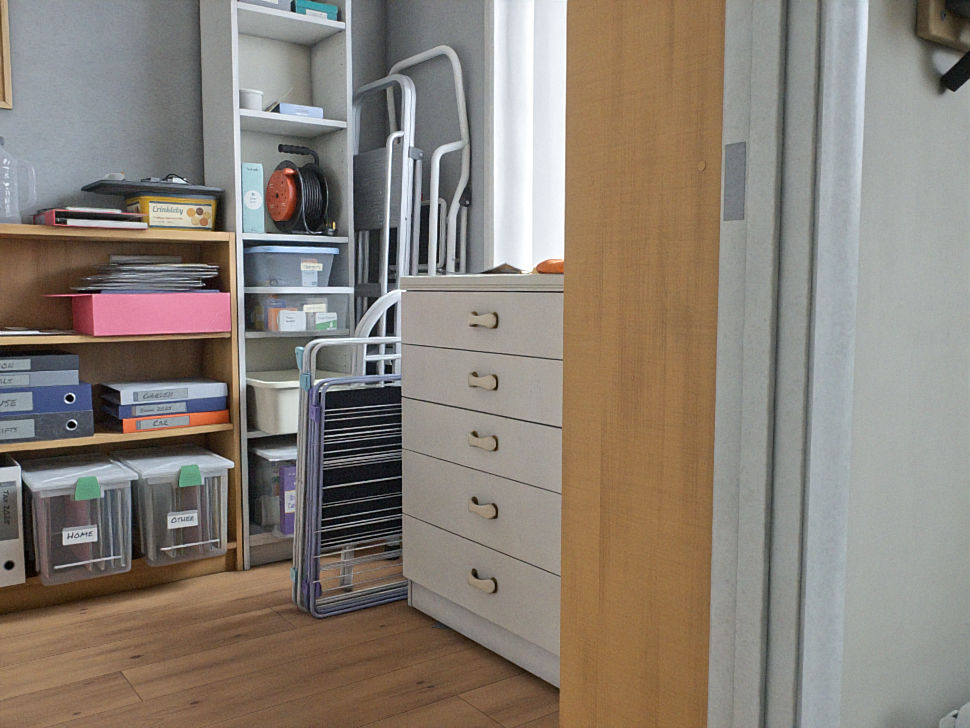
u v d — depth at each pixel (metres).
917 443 0.961
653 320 1.043
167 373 2.869
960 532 1.035
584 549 1.163
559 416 1.861
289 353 3.108
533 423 1.934
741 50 0.863
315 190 2.875
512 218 2.825
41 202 2.637
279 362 3.088
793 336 0.833
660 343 1.036
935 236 0.951
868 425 0.900
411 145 2.815
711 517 0.988
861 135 0.826
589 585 1.159
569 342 1.166
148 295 2.535
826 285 0.820
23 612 2.421
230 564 2.781
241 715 1.842
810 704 0.857
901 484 0.947
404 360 2.365
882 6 0.859
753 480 0.865
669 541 1.040
